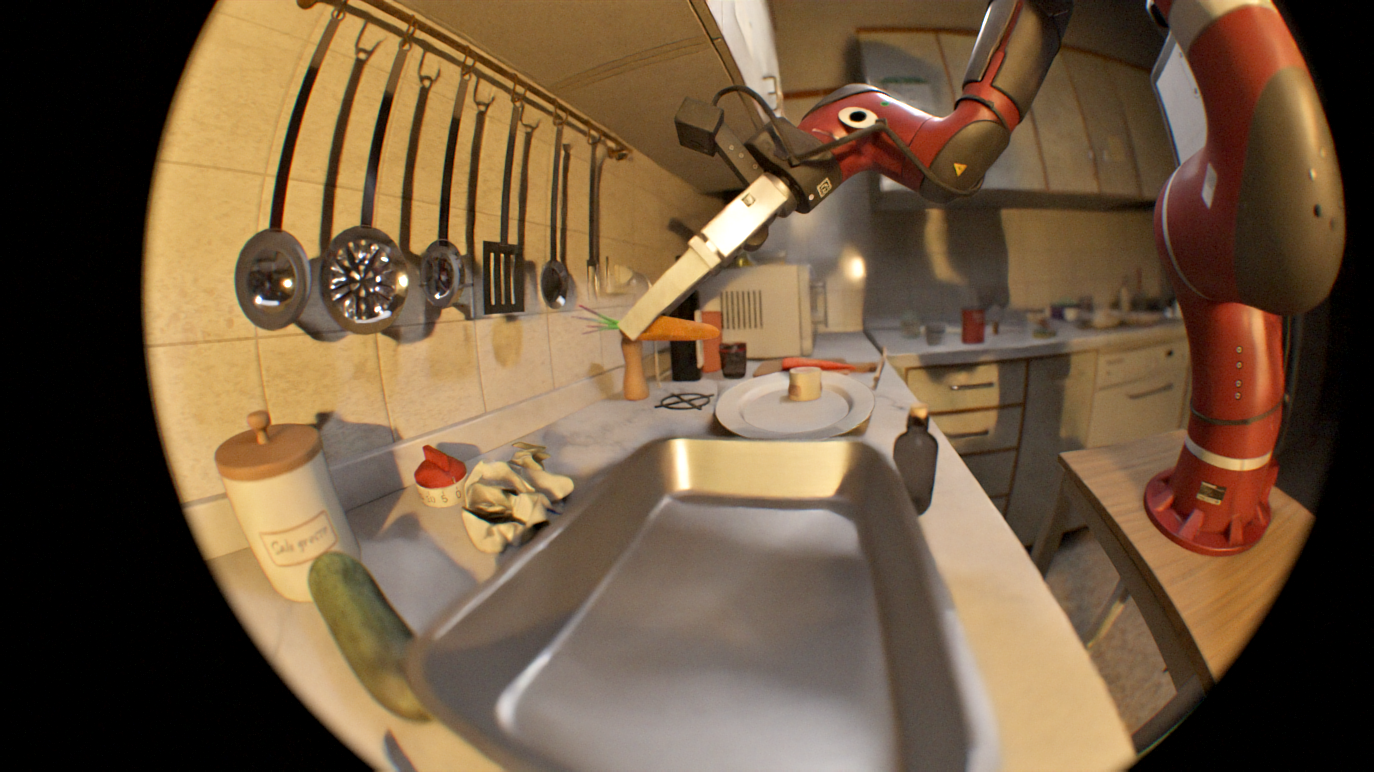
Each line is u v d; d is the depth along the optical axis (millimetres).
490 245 356
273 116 87
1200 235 113
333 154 175
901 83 1139
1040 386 818
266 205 103
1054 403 804
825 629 141
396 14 175
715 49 471
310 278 136
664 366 910
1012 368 843
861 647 123
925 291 1451
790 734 72
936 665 75
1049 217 1298
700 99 621
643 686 99
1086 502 272
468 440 333
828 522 254
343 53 147
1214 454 112
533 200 504
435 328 325
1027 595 123
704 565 207
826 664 115
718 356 876
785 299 959
